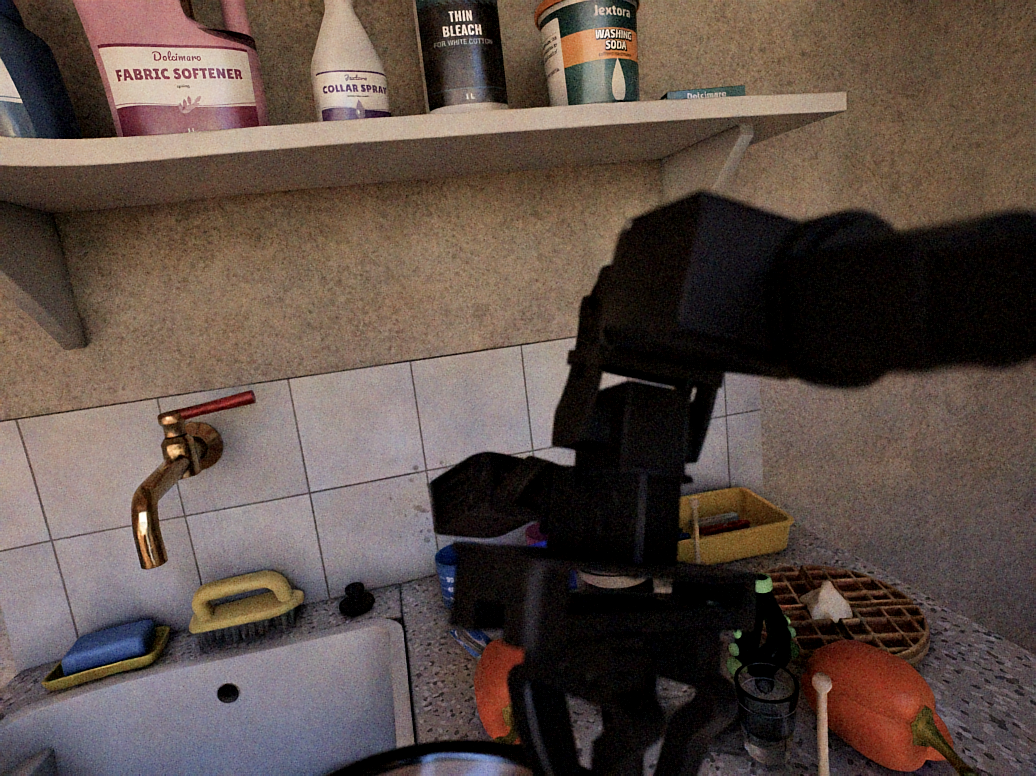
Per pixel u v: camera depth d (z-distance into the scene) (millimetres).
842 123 844
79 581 702
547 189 762
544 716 205
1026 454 1027
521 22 721
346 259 720
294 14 664
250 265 697
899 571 1007
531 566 166
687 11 766
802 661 548
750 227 147
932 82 865
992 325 99
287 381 720
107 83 508
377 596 770
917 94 863
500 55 603
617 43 590
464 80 590
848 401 924
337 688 701
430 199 731
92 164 462
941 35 855
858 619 583
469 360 767
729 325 148
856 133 851
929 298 109
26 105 500
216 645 699
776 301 145
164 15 503
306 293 716
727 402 866
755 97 579
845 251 123
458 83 590
